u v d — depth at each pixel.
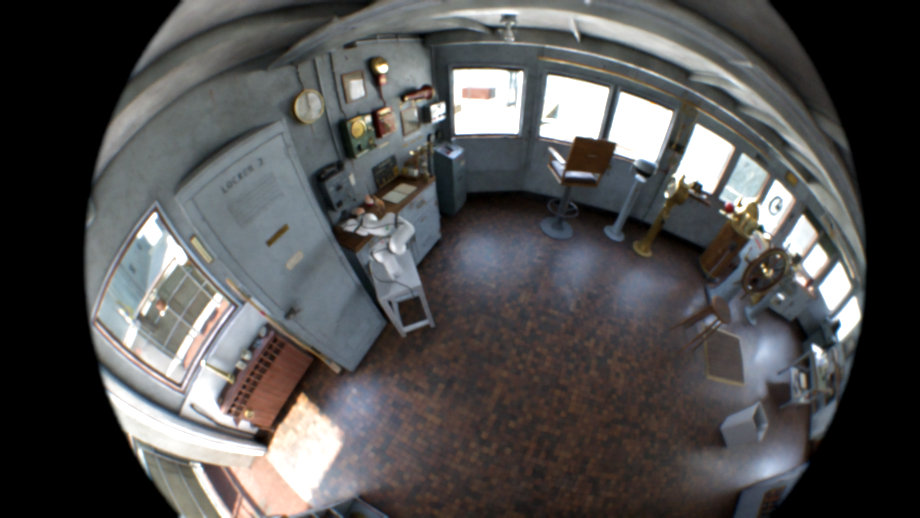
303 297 1.125
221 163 0.486
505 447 1.399
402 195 2.000
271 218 0.814
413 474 1.227
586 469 1.205
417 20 0.573
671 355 1.781
